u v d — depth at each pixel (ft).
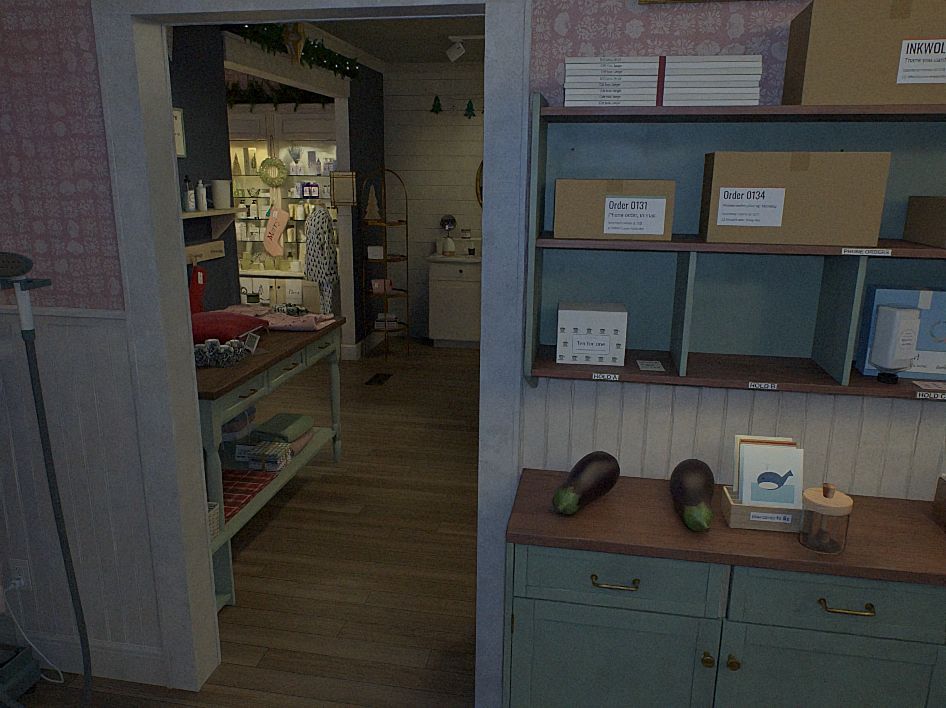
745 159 4.953
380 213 23.497
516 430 6.468
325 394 18.422
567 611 5.579
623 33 5.580
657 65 4.872
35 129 6.679
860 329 5.762
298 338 11.858
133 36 6.235
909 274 5.598
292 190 23.603
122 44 6.268
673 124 5.642
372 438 15.433
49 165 6.743
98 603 7.923
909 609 5.102
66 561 6.937
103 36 6.281
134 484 7.446
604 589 5.497
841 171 4.843
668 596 5.415
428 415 16.914
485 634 7.065
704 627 5.402
